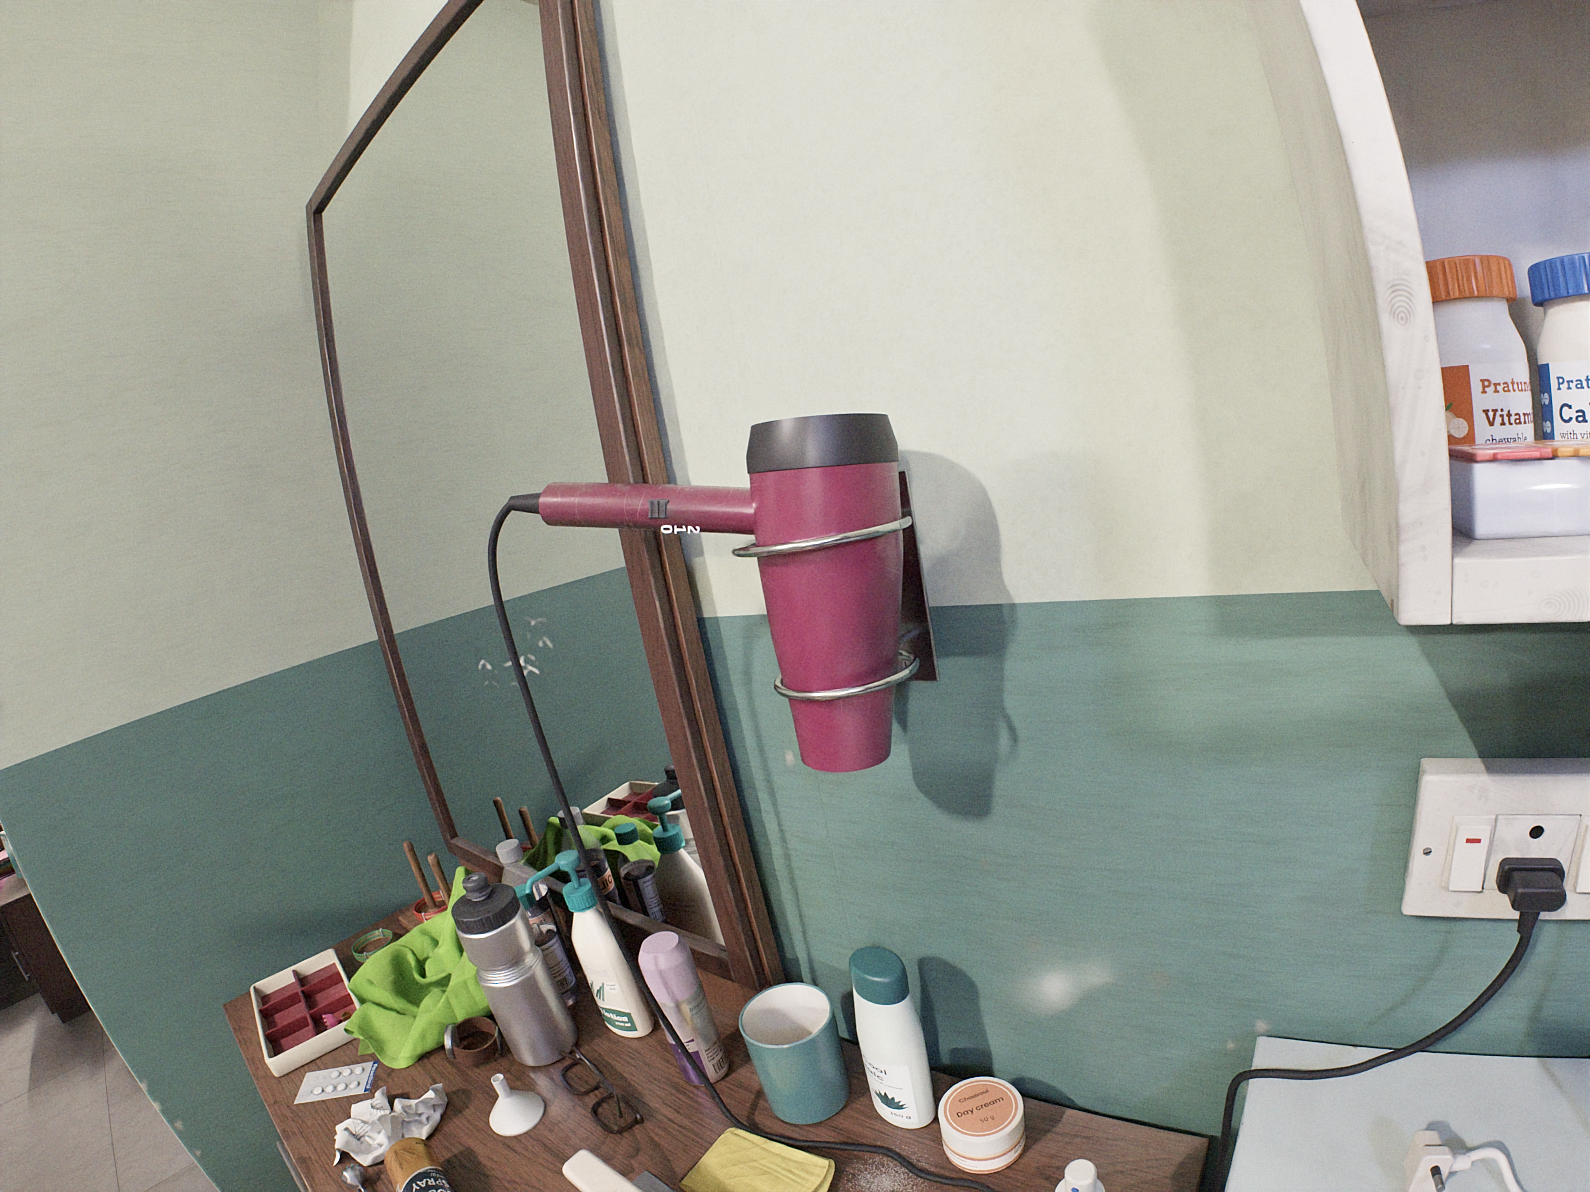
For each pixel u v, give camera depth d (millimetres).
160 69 574
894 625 384
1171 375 328
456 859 1045
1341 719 322
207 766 737
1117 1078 464
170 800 691
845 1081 529
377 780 946
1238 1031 398
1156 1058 440
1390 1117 279
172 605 705
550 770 454
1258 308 293
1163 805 394
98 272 577
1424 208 228
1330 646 318
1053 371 363
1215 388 318
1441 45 193
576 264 478
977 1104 459
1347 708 319
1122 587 376
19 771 527
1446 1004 311
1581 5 145
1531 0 158
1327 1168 266
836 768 395
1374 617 301
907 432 423
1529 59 171
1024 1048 507
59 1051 1384
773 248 436
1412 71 207
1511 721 268
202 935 703
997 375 381
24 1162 917
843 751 390
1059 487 380
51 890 543
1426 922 312
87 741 605
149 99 574
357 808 916
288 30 715
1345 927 343
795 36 377
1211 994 404
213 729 748
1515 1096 250
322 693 882
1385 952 330
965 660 445
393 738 971
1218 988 400
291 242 800
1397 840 316
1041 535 394
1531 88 177
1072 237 333
